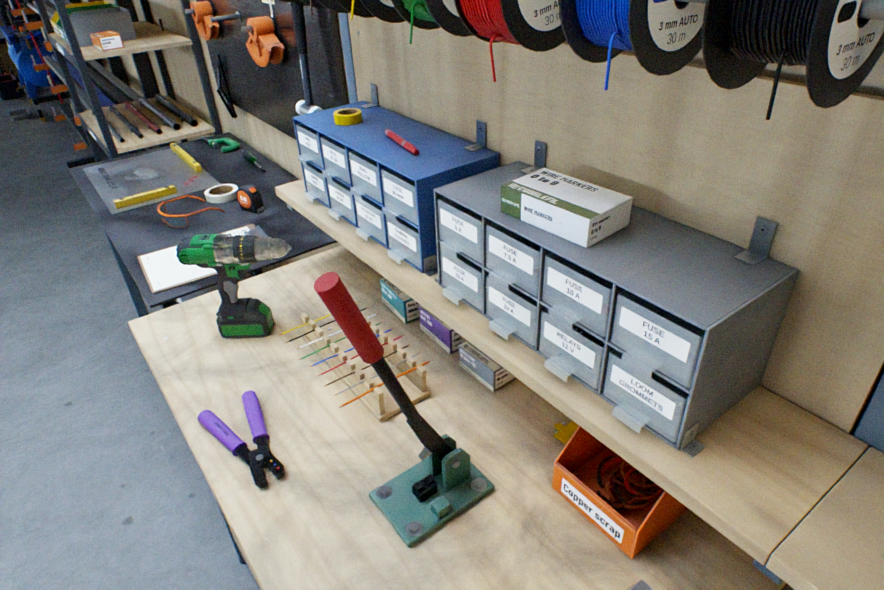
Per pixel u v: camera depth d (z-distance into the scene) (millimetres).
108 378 2564
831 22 392
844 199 605
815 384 703
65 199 4259
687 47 552
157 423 2322
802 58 435
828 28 393
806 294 673
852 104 569
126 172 2138
